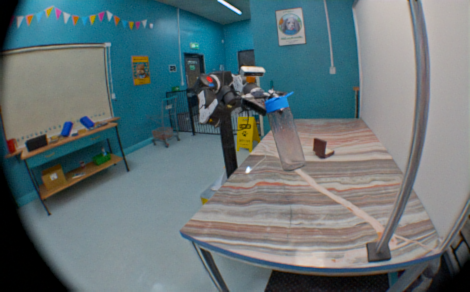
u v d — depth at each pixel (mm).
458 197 195
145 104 3426
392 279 504
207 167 2406
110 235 989
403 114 588
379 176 578
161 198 1668
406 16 451
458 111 243
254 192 619
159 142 3563
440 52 299
